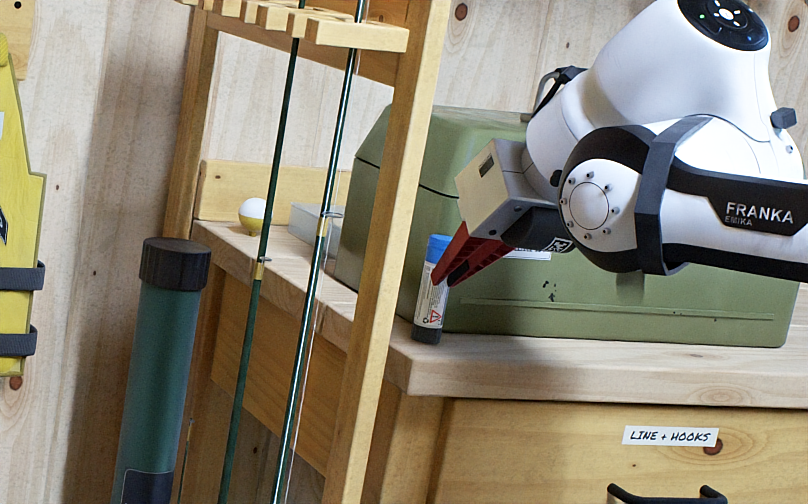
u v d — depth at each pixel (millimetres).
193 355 1920
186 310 1739
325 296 1604
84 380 1936
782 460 1579
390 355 1459
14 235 1771
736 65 1148
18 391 1917
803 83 2102
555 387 1468
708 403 1521
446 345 1476
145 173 1885
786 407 1548
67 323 1914
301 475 2056
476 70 1968
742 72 1149
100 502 1988
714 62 1150
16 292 1790
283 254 1774
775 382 1535
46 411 1934
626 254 1126
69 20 1810
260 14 1462
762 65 1158
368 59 1441
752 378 1526
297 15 1394
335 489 1465
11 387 1913
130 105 1858
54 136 1842
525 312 1533
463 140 1488
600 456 1518
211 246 1856
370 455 1507
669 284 1569
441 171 1499
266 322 1769
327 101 1924
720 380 1517
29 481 1953
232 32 1729
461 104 1975
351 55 1385
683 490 1556
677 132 1116
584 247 1149
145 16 1833
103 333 1927
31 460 1946
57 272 1889
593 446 1513
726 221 1065
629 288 1557
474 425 1470
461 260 1417
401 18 1389
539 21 1973
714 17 1155
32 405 1927
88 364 1932
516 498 1505
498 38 1964
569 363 1469
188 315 1743
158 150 1882
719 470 1561
